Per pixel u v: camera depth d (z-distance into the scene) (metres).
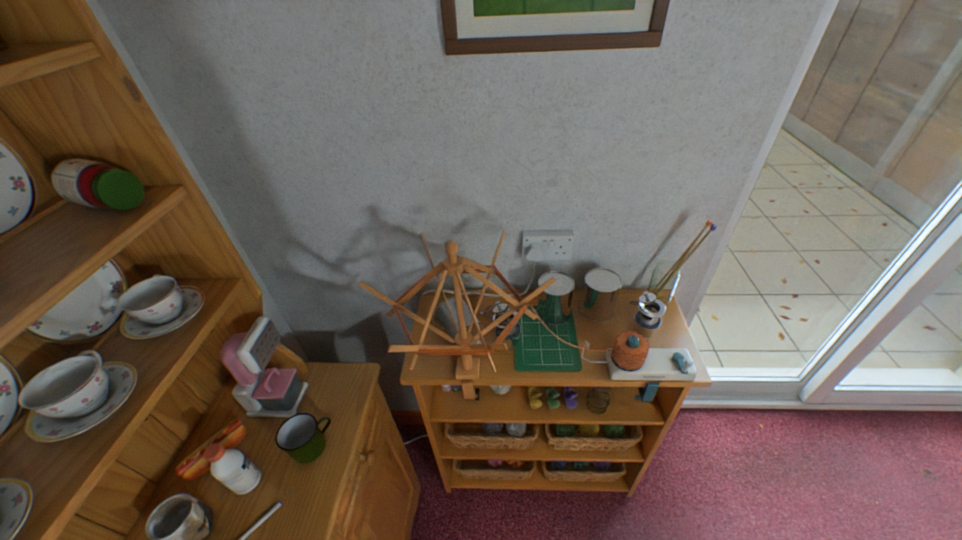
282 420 0.986
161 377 0.654
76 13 0.521
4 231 0.586
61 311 0.676
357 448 0.993
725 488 1.626
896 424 1.797
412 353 1.076
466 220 1.106
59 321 0.671
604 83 0.852
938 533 1.479
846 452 1.714
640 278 1.229
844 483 1.621
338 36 0.810
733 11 0.758
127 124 0.621
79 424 0.573
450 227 1.124
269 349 0.875
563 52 0.815
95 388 0.580
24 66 0.466
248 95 0.897
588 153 0.960
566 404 1.237
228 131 0.956
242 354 0.806
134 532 0.810
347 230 1.144
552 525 1.551
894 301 1.402
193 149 0.991
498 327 1.066
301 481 0.873
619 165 0.979
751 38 0.786
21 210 0.609
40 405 0.572
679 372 0.957
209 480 0.883
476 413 1.254
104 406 0.595
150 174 0.680
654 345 1.062
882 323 1.464
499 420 1.236
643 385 0.990
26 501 0.494
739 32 0.780
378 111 0.910
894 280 1.402
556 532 1.533
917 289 1.345
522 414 1.245
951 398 1.778
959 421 1.796
